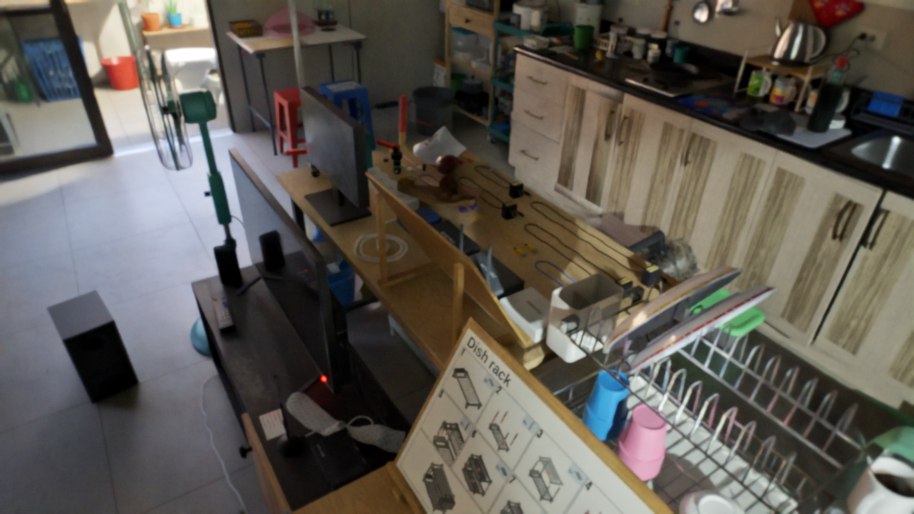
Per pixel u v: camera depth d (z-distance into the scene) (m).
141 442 2.038
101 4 5.067
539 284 1.513
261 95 4.410
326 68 4.587
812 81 2.594
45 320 2.573
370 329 2.563
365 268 1.560
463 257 1.071
